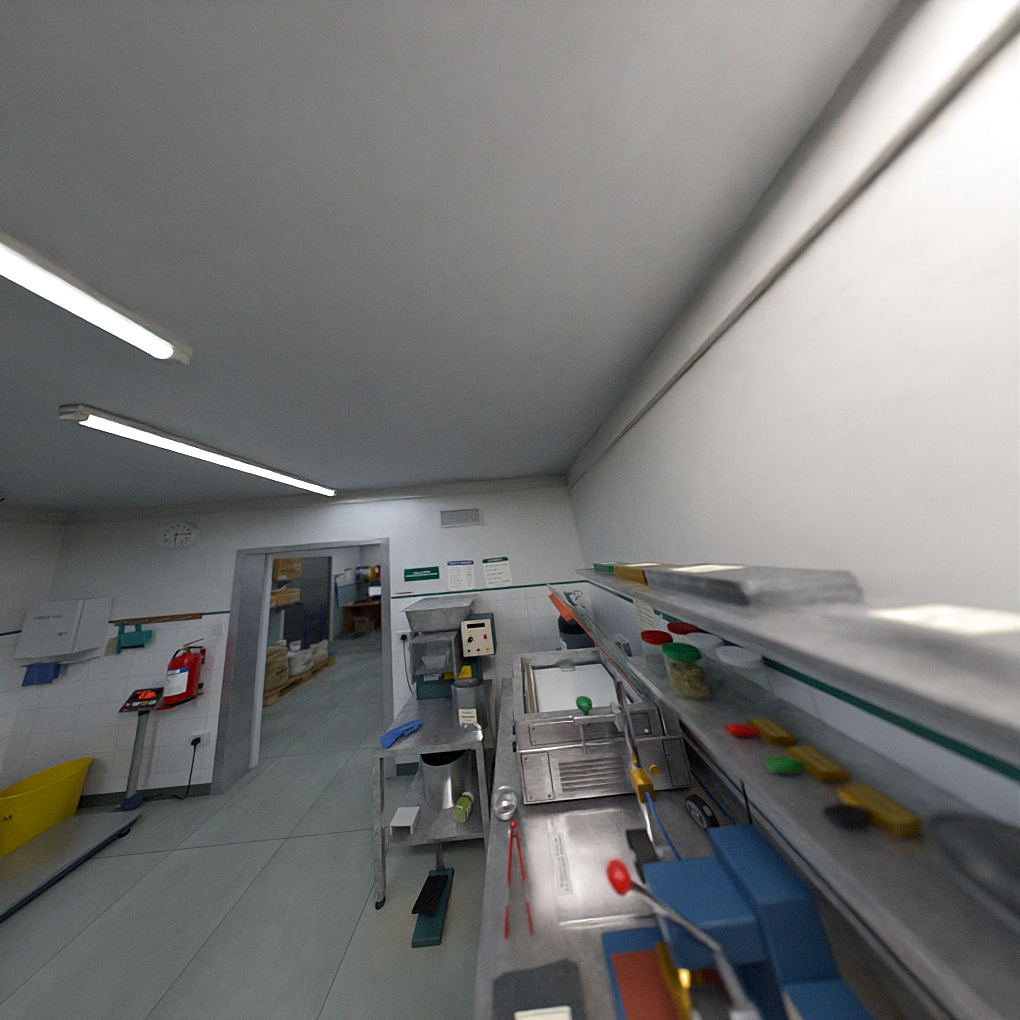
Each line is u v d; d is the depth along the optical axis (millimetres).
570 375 889
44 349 628
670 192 436
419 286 554
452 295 579
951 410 294
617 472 1175
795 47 313
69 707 1746
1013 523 267
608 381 940
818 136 371
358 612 5448
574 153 383
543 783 741
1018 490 262
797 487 460
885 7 293
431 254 497
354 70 304
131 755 1684
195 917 1058
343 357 729
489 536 2033
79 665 1806
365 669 3327
